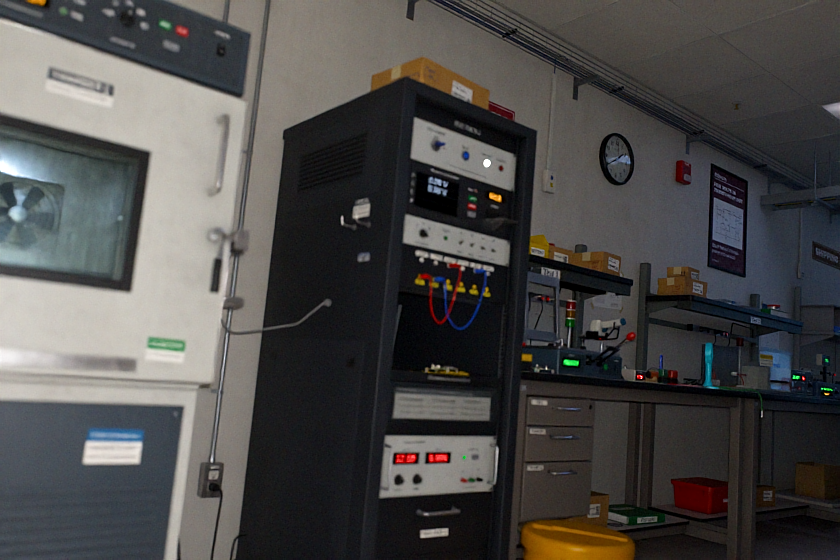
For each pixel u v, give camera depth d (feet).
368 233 6.914
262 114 8.724
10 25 4.571
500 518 7.377
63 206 6.341
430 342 8.846
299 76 9.089
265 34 8.725
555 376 8.273
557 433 8.472
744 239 16.634
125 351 4.933
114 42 5.064
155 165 5.129
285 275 8.159
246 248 5.479
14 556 4.658
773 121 15.465
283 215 8.434
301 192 8.137
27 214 6.259
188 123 5.303
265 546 7.561
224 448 8.204
